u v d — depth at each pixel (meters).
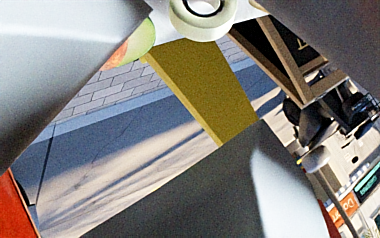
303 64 0.995
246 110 1.370
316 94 0.966
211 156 0.067
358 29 0.111
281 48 0.996
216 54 1.452
